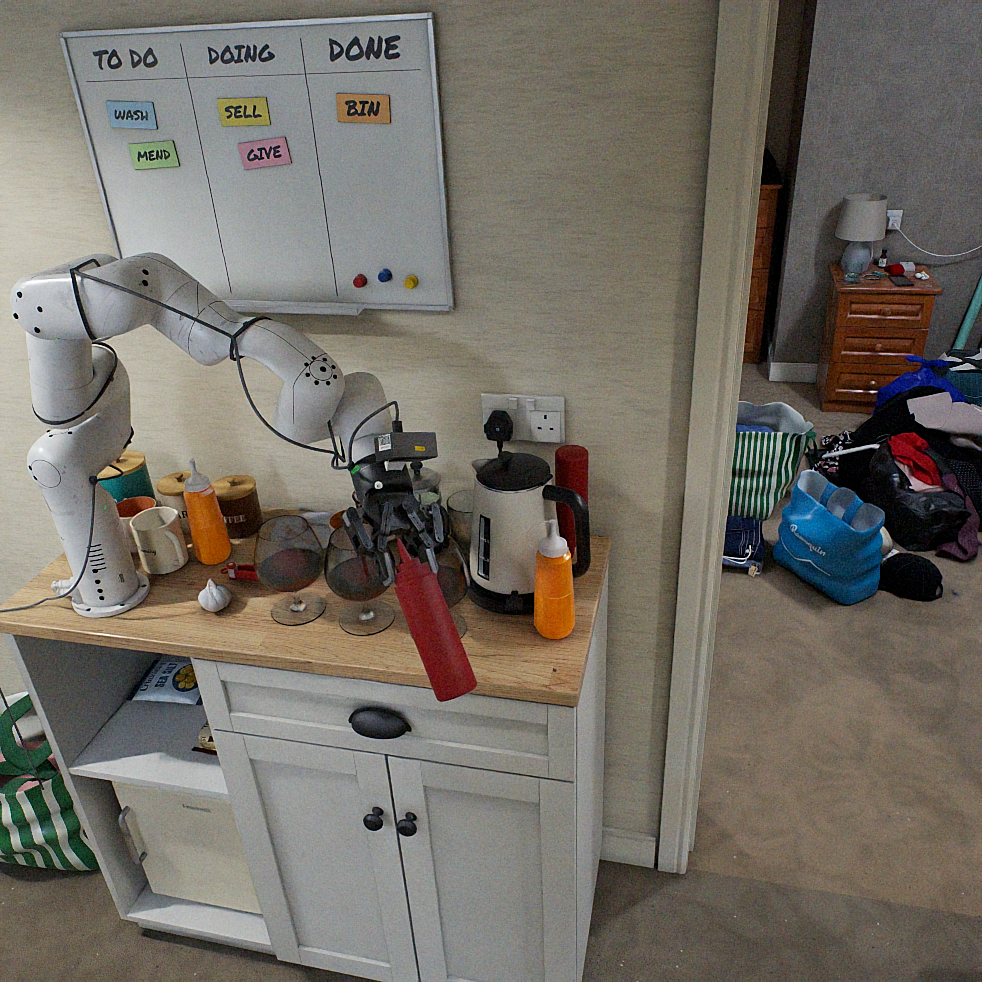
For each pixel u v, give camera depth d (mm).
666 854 1969
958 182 3812
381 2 1253
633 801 1937
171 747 1687
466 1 1227
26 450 1839
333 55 1296
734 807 2144
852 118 3785
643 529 1585
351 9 1267
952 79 3632
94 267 1174
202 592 1428
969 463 3170
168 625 1417
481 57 1258
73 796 1692
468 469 1608
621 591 1664
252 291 1521
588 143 1282
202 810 1702
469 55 1261
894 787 2173
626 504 1568
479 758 1348
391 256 1431
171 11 1327
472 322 1463
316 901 1658
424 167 1347
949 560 3000
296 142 1374
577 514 1317
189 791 1603
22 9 1378
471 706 1297
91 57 1383
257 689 1400
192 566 1565
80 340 1239
